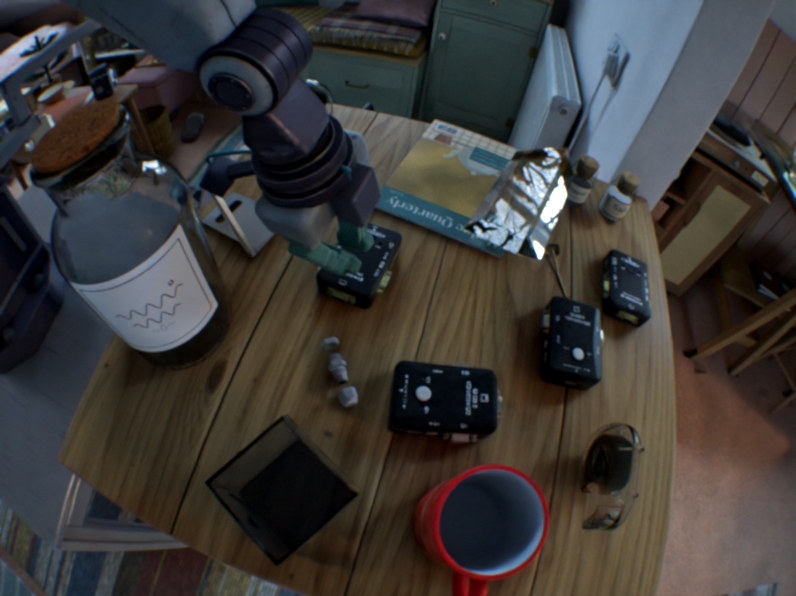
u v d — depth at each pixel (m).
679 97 0.409
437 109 1.754
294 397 0.347
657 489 0.325
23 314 0.369
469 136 0.572
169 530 0.267
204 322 0.317
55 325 0.416
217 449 0.313
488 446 0.342
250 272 0.410
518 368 0.385
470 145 0.559
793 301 0.847
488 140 0.573
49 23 1.711
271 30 0.146
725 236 1.065
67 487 0.315
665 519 0.307
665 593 0.836
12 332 0.351
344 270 0.361
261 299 0.395
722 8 0.262
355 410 0.348
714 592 0.809
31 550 0.669
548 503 0.317
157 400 0.326
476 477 0.281
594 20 0.827
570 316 0.391
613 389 0.382
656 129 0.470
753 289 1.240
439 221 0.468
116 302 0.228
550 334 0.381
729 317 1.161
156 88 1.427
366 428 0.340
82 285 0.205
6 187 0.298
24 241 0.356
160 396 0.329
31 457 0.318
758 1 0.215
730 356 1.347
